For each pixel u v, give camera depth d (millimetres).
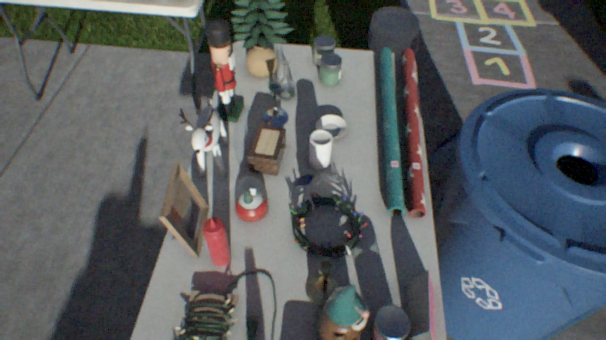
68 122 2466
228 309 1054
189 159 2321
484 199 1166
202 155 1262
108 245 1984
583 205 1164
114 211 2101
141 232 2032
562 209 1154
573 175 1618
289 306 1082
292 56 1724
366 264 1161
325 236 1211
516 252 1098
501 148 1287
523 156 1269
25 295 1825
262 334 1037
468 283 1444
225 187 1307
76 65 2795
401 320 974
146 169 2269
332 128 1467
